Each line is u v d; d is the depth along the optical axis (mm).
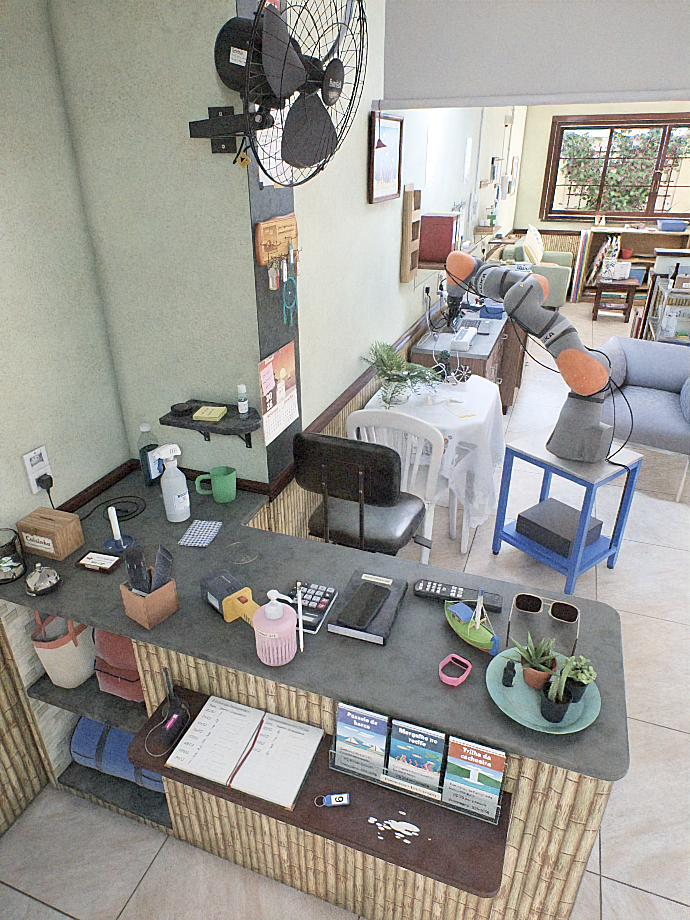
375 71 2381
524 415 4600
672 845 1737
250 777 1189
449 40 1305
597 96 1253
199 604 1427
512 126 6381
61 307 1675
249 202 1520
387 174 2674
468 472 2799
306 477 2012
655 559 2960
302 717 1300
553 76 1272
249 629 1350
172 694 1316
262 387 1731
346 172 2261
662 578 2827
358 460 1891
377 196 2594
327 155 1388
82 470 1854
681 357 3656
